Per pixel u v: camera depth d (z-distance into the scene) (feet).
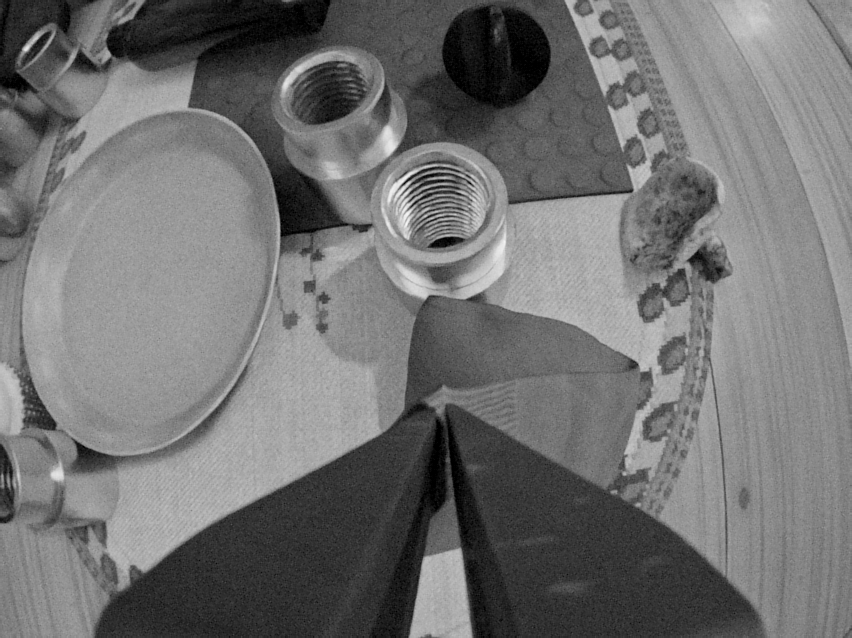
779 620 0.589
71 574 0.783
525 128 0.865
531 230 0.830
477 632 0.199
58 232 0.908
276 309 0.855
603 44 0.912
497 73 0.733
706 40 0.895
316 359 0.824
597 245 0.808
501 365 0.573
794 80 0.844
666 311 0.765
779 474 0.667
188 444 0.817
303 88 0.675
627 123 0.858
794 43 0.870
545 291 0.801
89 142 1.051
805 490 0.648
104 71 1.087
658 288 0.776
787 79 0.847
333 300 0.845
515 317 0.608
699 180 0.671
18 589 0.786
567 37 0.910
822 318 0.717
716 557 0.652
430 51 0.939
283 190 0.898
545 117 0.866
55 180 1.042
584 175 0.828
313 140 0.624
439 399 0.314
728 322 0.748
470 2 0.966
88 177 0.913
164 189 0.916
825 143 0.796
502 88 0.755
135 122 0.876
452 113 0.892
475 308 0.634
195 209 0.890
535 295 0.802
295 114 0.680
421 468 0.248
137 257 0.895
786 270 0.751
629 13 0.929
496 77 0.739
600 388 0.533
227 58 1.021
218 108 0.980
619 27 0.921
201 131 0.883
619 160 0.826
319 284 0.856
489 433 0.257
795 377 0.703
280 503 0.177
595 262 0.802
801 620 0.576
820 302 0.724
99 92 1.080
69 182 0.889
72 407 0.811
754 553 0.639
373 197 0.589
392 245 0.571
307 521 0.165
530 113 0.872
